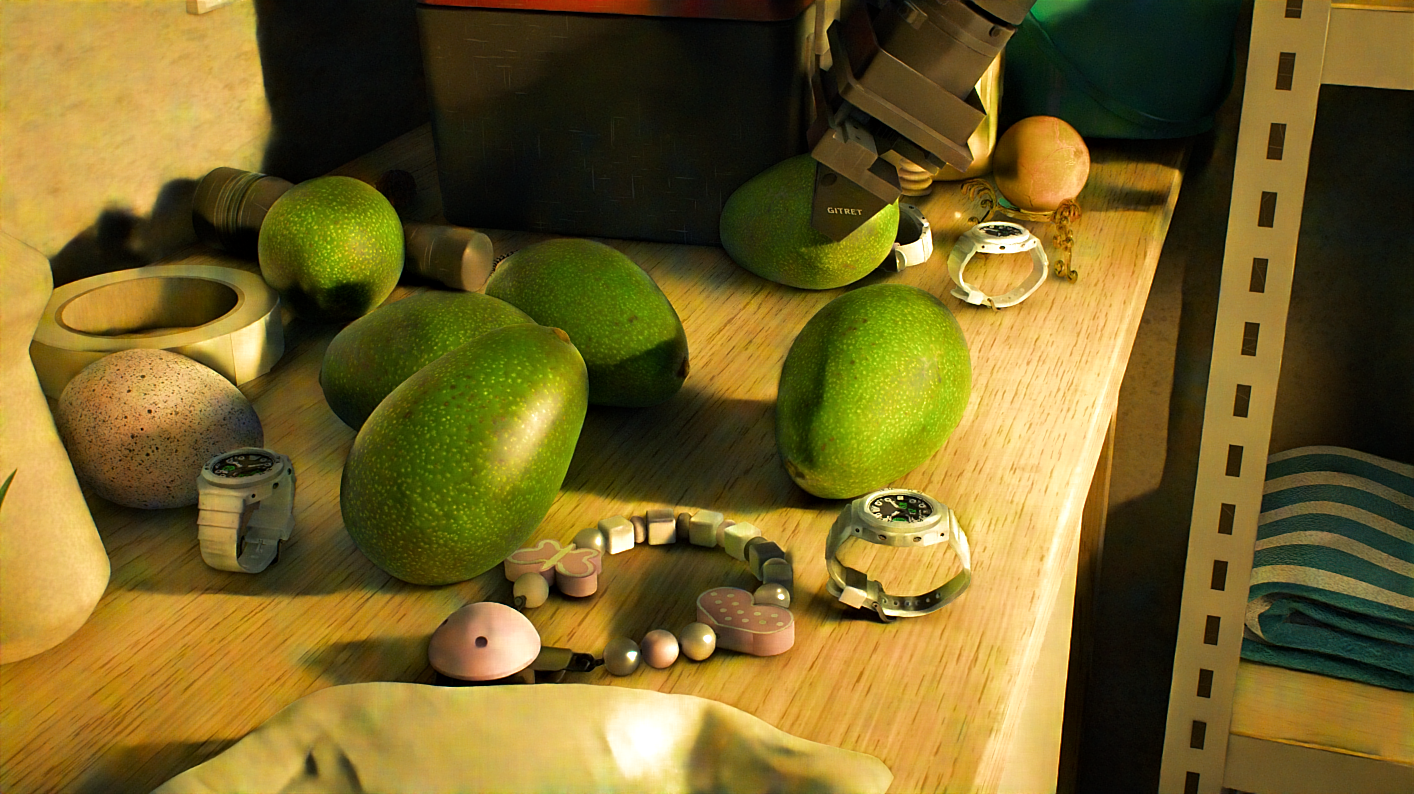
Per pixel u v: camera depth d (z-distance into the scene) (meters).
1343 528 1.167
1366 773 1.043
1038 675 0.861
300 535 0.621
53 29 0.813
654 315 0.691
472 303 0.650
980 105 0.794
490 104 0.916
